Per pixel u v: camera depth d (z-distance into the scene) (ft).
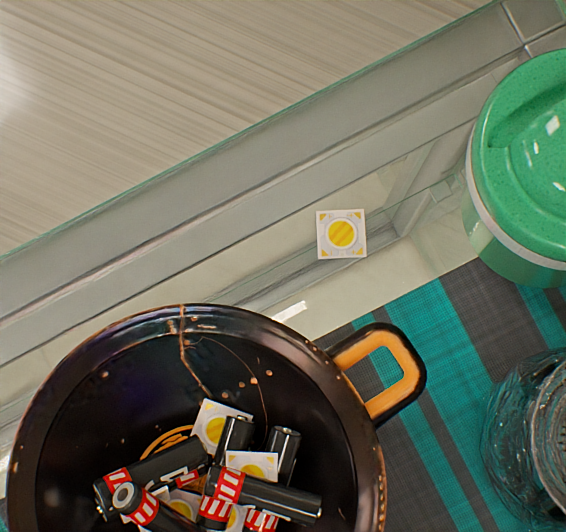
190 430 2.465
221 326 2.387
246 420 2.415
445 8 5.860
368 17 5.851
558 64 2.227
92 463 2.425
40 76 5.805
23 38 5.820
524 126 2.220
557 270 2.368
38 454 2.365
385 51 5.837
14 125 5.782
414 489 2.556
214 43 5.830
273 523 2.396
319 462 2.415
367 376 2.575
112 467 2.440
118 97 5.800
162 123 5.792
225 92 5.809
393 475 2.558
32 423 2.359
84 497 2.415
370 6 5.856
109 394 2.415
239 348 2.406
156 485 2.368
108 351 2.381
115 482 2.349
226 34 5.834
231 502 2.346
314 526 2.408
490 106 2.218
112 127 5.787
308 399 2.404
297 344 2.378
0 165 5.764
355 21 5.848
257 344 2.394
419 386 2.372
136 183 5.765
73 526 2.396
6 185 5.756
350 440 2.375
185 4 5.845
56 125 5.785
